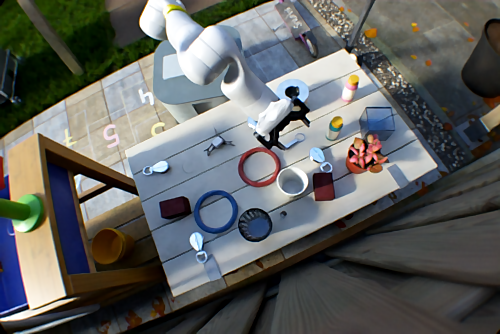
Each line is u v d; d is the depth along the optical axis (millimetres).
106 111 1604
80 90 1705
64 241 584
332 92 857
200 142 860
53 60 1850
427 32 1507
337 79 880
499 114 1016
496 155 783
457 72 1390
